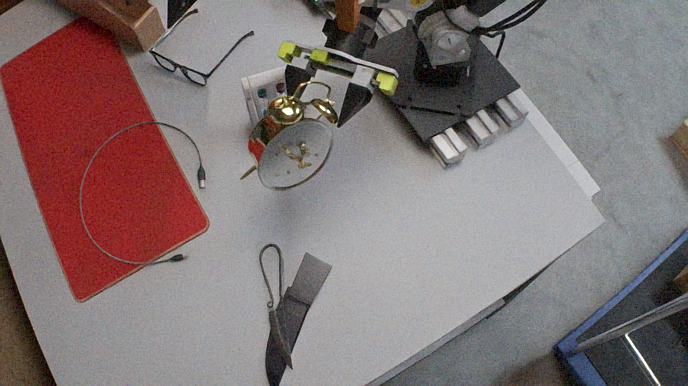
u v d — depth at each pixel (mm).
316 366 848
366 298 886
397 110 1007
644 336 1413
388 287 892
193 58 1056
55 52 1071
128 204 943
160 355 853
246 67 1045
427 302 882
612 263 1666
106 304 883
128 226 928
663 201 1740
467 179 957
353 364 848
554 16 2022
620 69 1934
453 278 895
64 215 937
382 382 1328
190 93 1027
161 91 1030
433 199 945
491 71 982
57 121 1008
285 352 839
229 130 997
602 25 2011
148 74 1046
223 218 937
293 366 848
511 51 1957
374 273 900
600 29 2003
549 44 1971
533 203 940
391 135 989
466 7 799
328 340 862
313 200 946
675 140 1807
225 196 951
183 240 919
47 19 1113
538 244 913
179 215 935
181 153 982
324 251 914
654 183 1765
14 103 1028
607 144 1819
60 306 880
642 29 2010
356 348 857
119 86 1033
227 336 865
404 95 954
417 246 916
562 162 971
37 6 1130
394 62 990
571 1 2053
